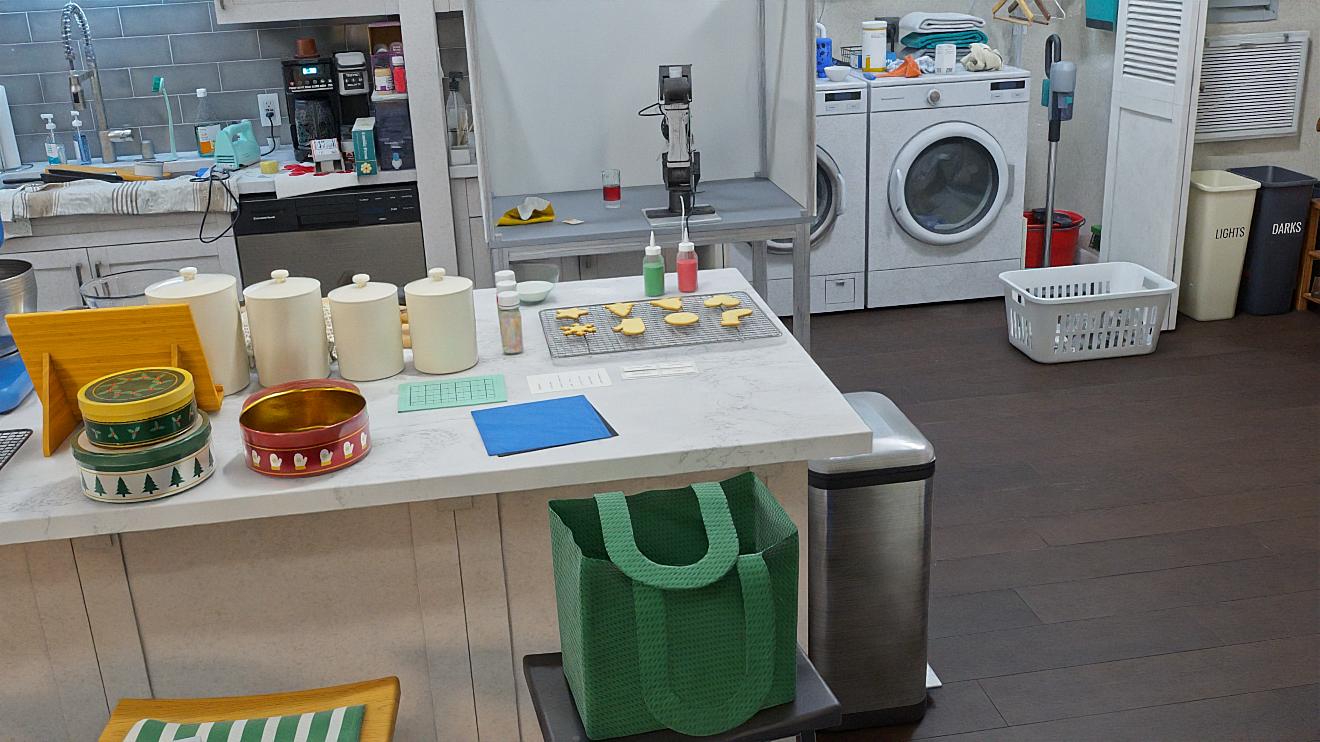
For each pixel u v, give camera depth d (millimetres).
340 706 1782
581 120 4079
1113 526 3529
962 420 4286
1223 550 3375
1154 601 3151
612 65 4037
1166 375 4594
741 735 1695
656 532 1801
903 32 5860
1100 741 2644
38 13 4366
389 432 2011
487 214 3527
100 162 4494
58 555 2110
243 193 4042
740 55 4090
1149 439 4072
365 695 1799
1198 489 3721
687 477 2250
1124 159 5130
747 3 4039
